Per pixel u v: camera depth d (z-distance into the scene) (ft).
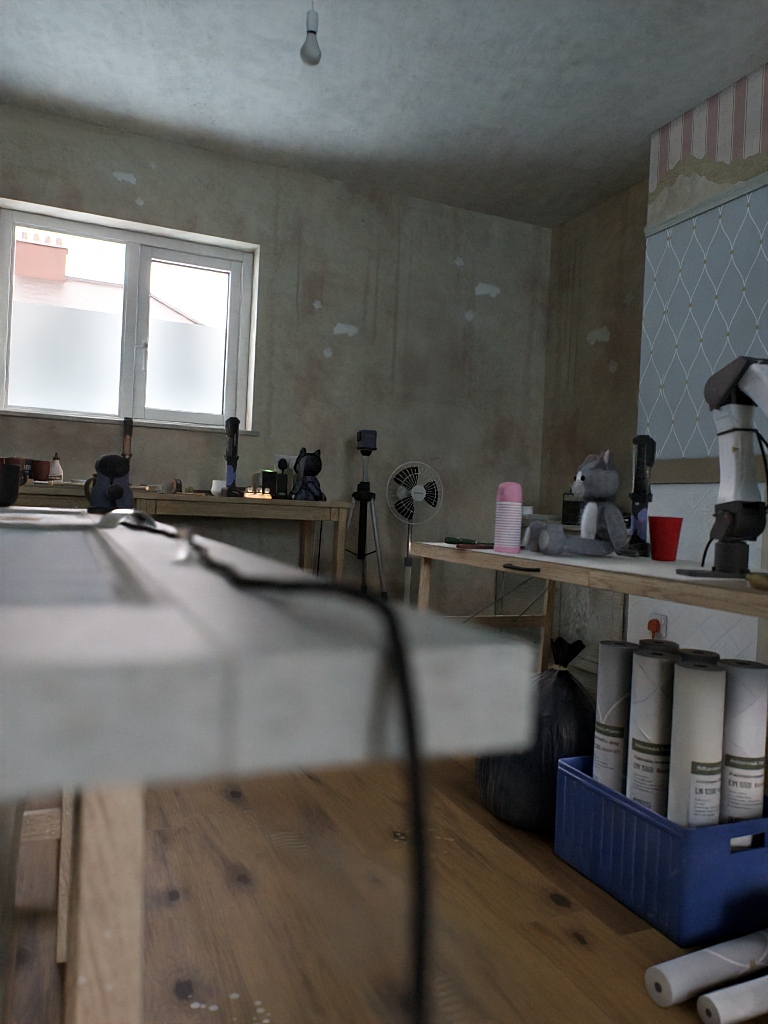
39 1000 4.063
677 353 10.288
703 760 5.041
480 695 0.811
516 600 13.706
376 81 9.937
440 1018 4.072
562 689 6.549
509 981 4.421
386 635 0.770
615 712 5.813
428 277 13.748
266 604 1.073
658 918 5.002
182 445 12.086
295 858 5.826
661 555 6.409
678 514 10.152
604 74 9.536
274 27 8.902
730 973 4.406
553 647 6.688
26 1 8.635
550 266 14.783
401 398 13.591
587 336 13.634
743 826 4.990
